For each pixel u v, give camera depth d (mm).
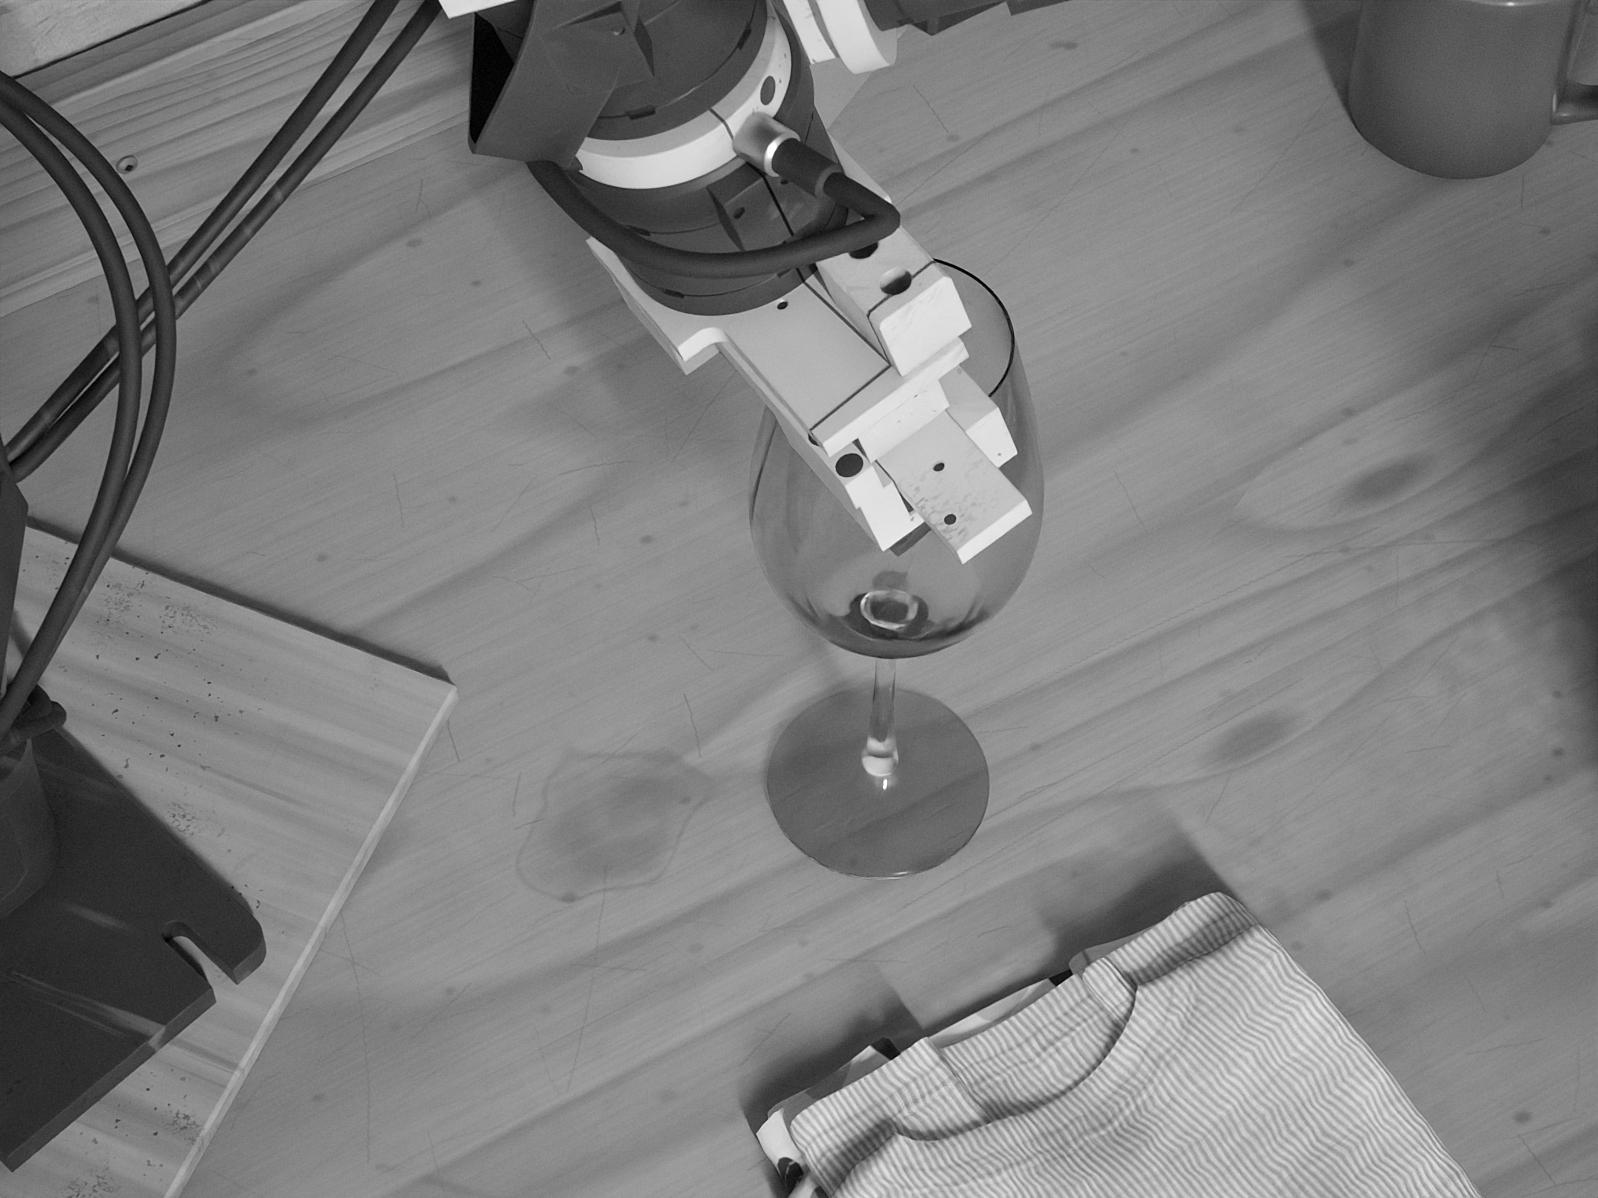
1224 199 1217
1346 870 1067
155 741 1076
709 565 1127
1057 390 1169
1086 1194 978
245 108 1165
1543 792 1084
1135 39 1259
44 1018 1011
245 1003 1026
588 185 776
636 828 1072
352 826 1060
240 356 1173
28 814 1005
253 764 1071
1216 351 1179
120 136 1143
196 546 1129
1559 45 1170
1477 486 1149
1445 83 1180
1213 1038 1000
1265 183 1222
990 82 1246
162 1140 1001
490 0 714
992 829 1074
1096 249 1204
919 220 1210
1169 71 1251
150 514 1136
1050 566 1129
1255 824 1076
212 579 1122
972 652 1110
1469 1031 1037
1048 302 1190
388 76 957
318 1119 1016
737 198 763
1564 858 1071
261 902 1045
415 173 1219
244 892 1046
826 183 748
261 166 946
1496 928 1057
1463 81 1176
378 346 1176
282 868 1051
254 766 1071
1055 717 1097
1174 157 1228
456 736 1090
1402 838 1074
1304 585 1126
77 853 1042
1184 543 1135
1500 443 1159
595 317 1184
